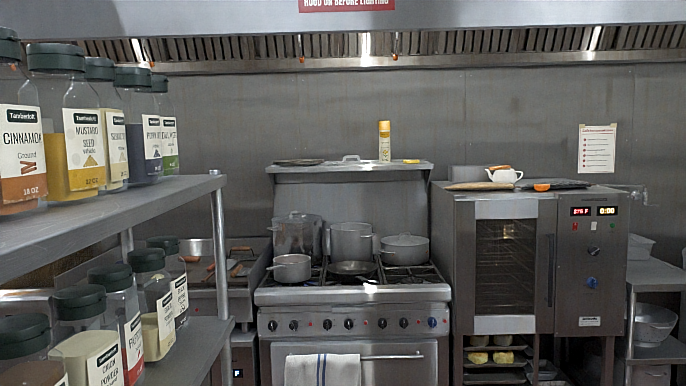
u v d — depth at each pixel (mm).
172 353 918
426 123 2930
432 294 2281
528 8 1741
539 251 2267
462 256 2272
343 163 2709
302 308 2333
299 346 2333
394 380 2352
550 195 2279
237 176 2977
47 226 481
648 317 2621
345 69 2855
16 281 2634
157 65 2758
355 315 2338
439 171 2967
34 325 547
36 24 1757
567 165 2958
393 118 2928
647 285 2270
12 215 557
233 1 1744
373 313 2336
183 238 3029
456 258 2274
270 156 2961
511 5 1740
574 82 2895
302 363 2265
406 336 2371
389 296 2283
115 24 1756
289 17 1749
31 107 543
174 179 963
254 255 2883
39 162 555
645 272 2446
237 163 2967
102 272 755
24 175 528
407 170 2890
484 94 2907
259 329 2349
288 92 2911
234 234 3024
